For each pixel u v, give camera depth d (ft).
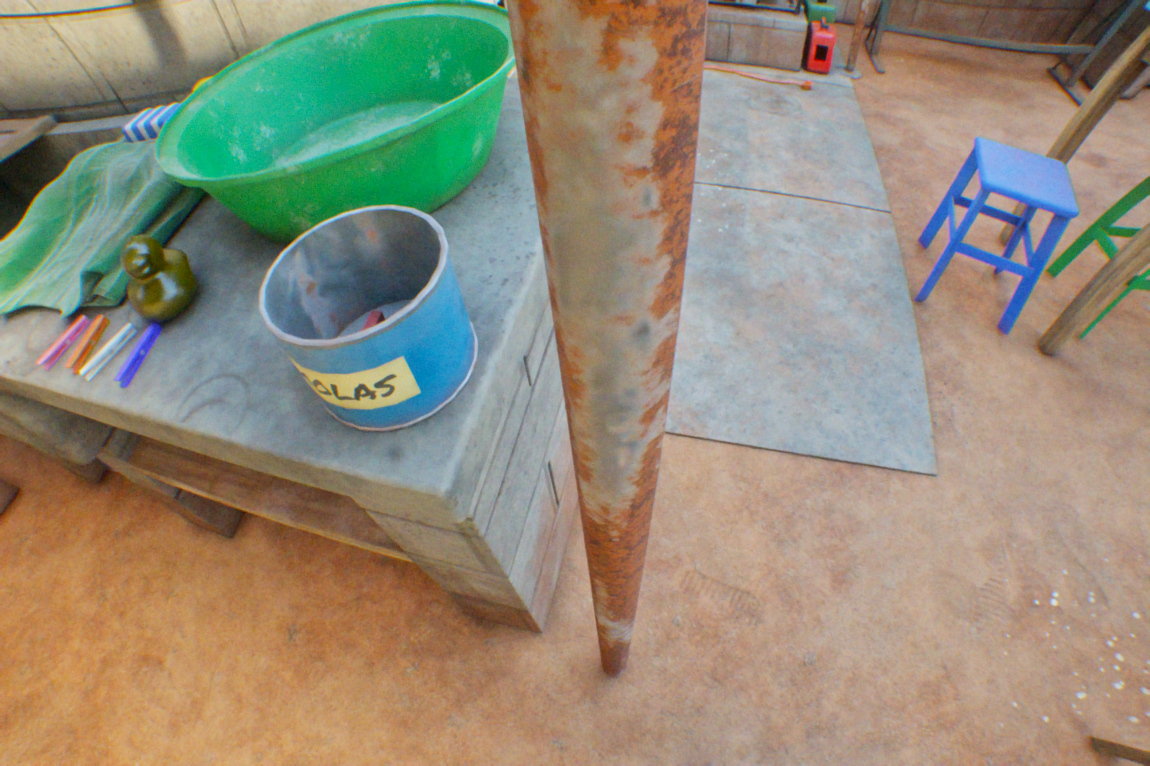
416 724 3.249
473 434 1.303
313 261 1.288
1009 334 4.539
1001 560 3.402
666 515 3.936
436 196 1.682
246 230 1.844
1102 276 3.590
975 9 8.010
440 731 3.217
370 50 2.069
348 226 1.285
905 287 4.935
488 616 3.451
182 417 1.379
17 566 4.046
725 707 3.155
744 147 6.437
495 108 1.651
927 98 7.221
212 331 1.559
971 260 5.130
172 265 1.566
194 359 1.500
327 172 1.357
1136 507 3.455
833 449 4.060
